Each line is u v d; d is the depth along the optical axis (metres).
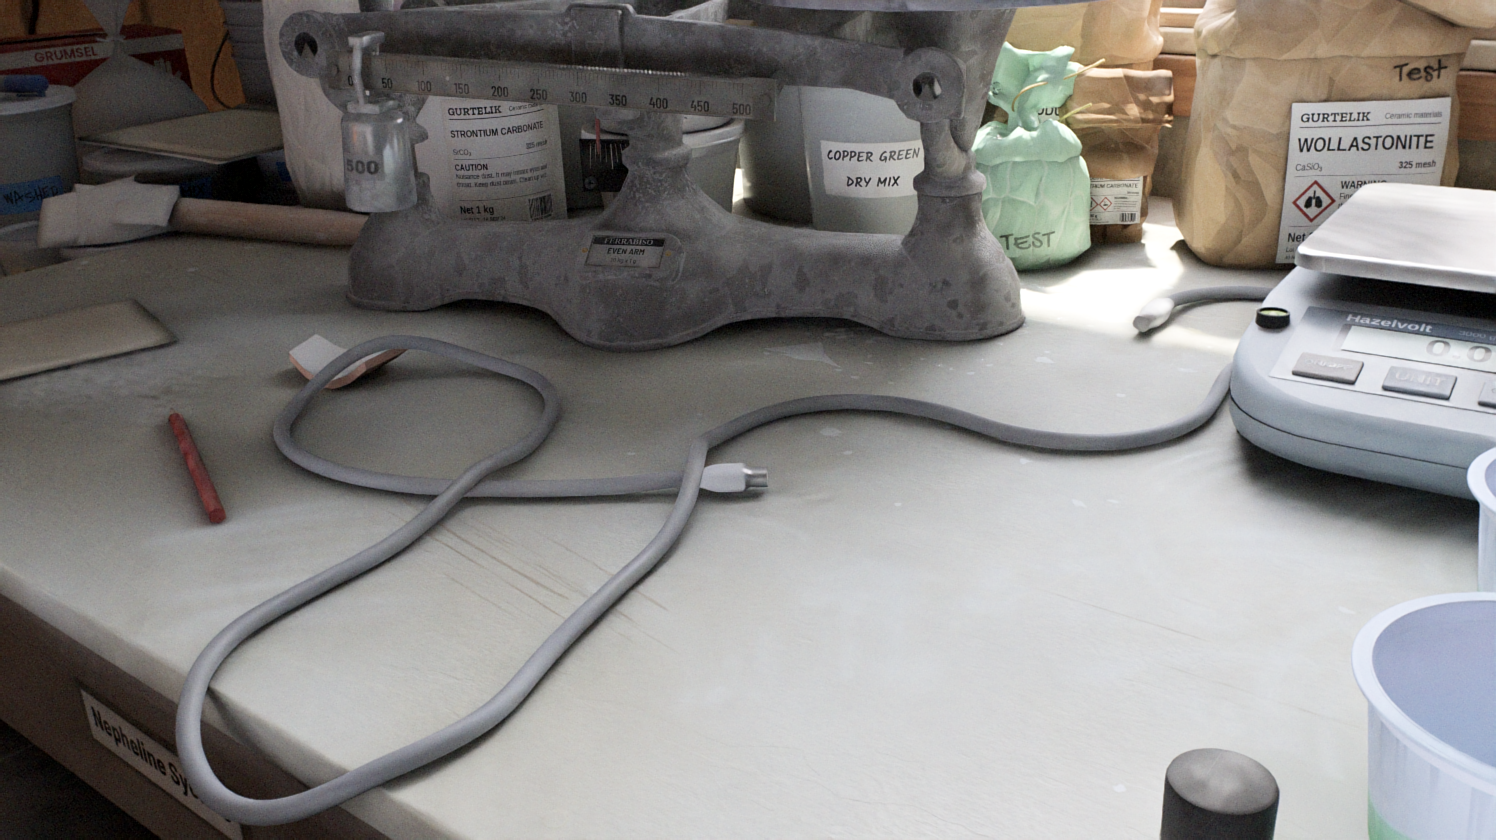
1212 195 0.851
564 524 0.568
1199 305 0.801
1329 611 0.481
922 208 0.764
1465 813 0.314
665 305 0.764
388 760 0.409
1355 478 0.578
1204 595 0.494
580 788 0.405
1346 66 0.809
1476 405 0.539
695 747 0.422
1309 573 0.506
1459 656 0.375
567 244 0.807
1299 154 0.826
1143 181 0.915
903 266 0.764
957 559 0.527
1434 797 0.320
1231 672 0.448
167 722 0.509
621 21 0.702
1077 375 0.703
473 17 0.726
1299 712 0.426
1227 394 0.671
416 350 0.782
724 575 0.522
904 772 0.406
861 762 0.412
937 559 0.527
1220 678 0.445
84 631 0.521
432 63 0.710
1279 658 0.454
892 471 0.604
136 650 0.494
